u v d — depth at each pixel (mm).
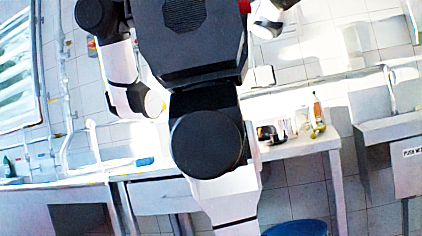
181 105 587
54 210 1479
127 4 657
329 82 1565
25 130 2182
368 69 1461
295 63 1610
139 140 1874
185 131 507
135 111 825
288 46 1616
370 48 1497
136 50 1809
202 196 734
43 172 2111
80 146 2010
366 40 1501
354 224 1544
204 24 576
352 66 1429
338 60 1548
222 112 556
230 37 579
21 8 2184
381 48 1480
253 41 1661
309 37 1584
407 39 1435
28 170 1997
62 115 2049
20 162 2221
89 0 674
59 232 1466
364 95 1502
